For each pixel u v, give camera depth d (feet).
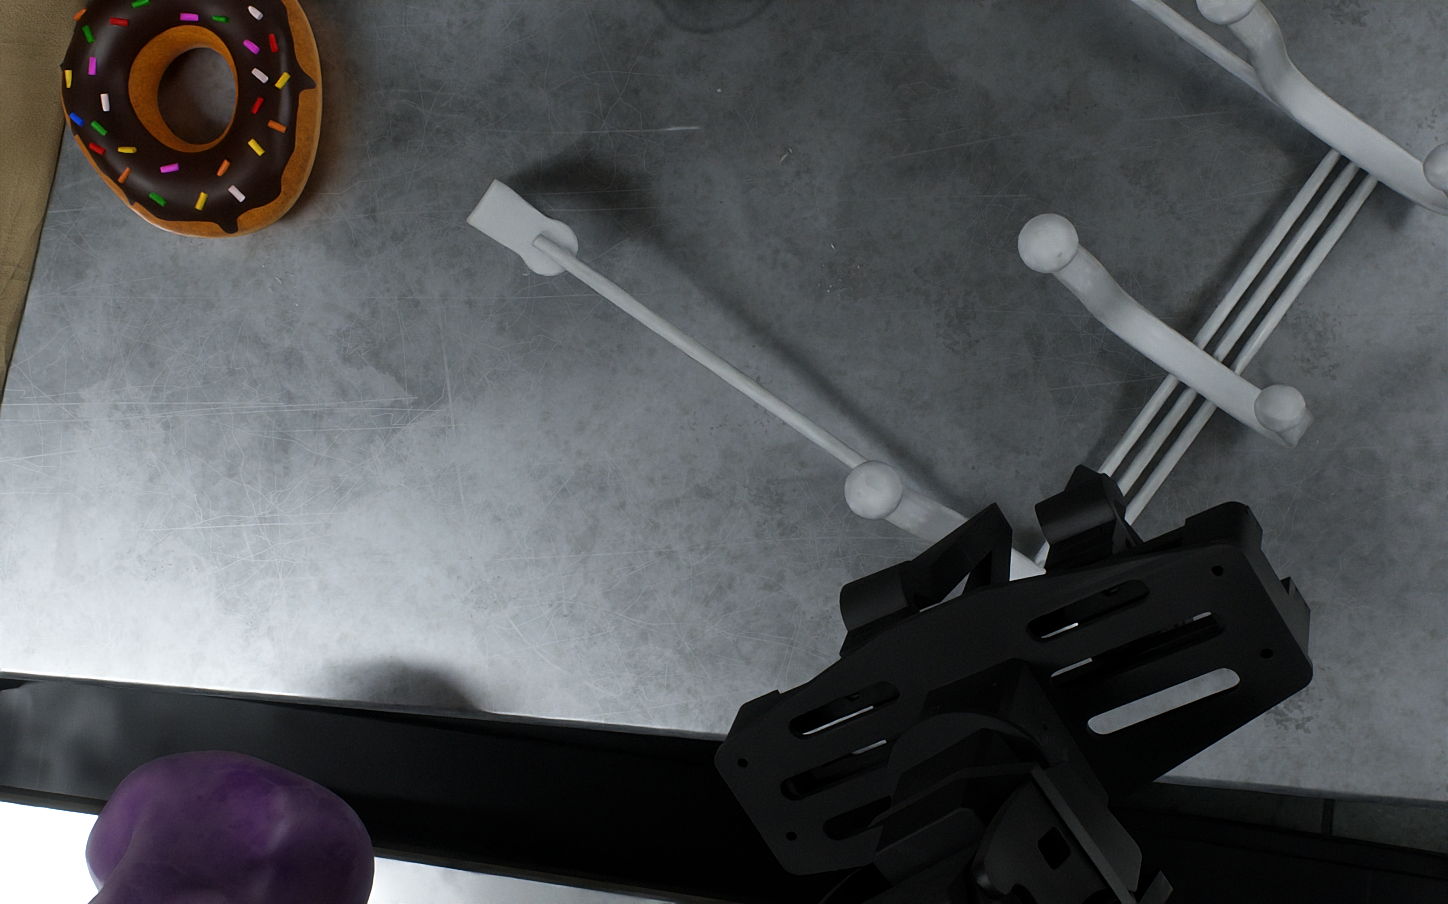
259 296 2.977
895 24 2.892
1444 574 2.802
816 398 2.892
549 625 2.923
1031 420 2.861
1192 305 2.843
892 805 1.853
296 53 2.876
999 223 2.872
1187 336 2.843
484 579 2.934
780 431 2.896
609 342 2.924
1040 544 2.856
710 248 2.912
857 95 2.896
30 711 5.246
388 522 2.950
